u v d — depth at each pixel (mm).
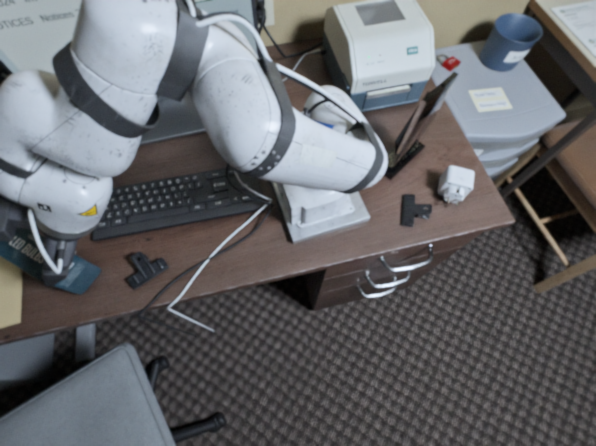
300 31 934
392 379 1238
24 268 541
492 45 964
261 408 1198
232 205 708
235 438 1158
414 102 850
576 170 1074
